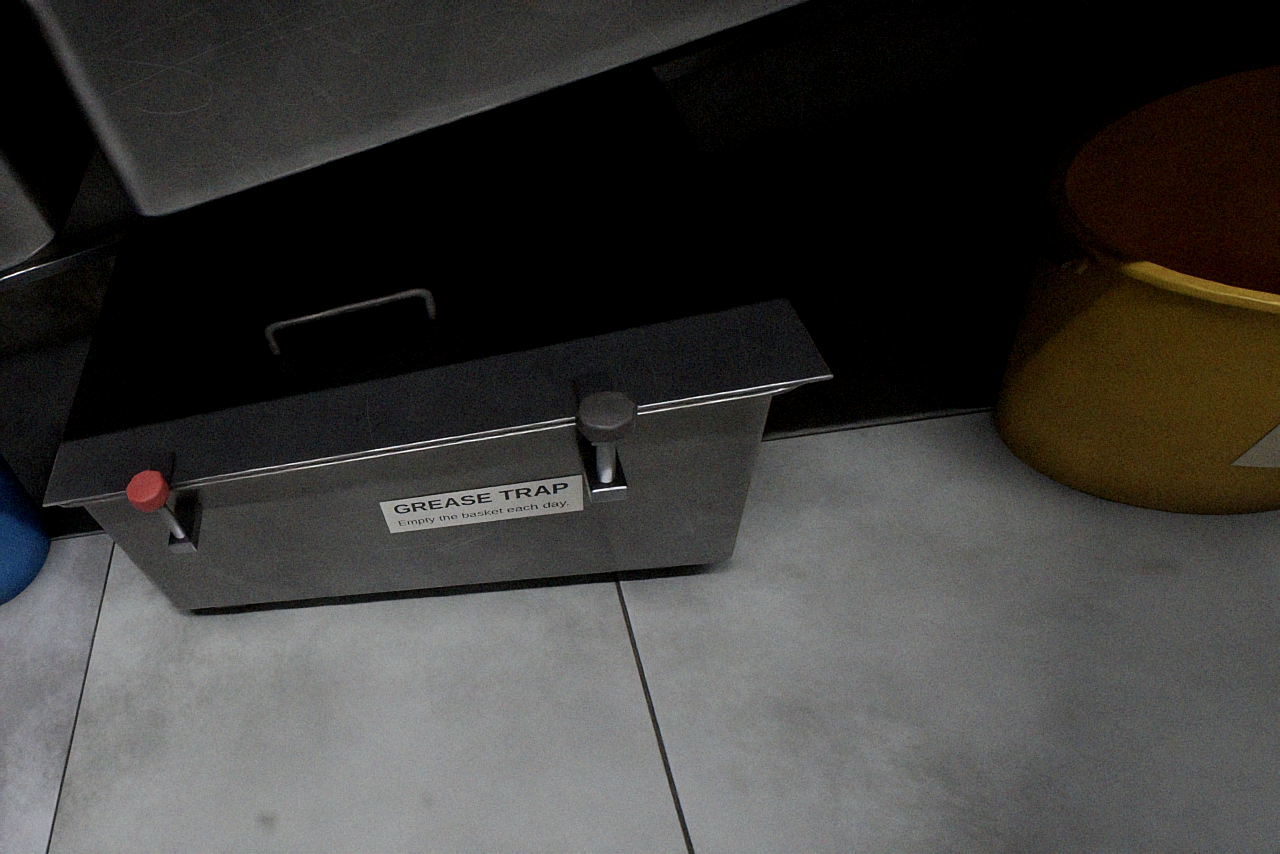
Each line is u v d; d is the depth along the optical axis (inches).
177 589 31.90
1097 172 21.69
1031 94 33.38
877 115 35.86
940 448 26.06
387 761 27.34
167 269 33.11
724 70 35.04
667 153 24.30
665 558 25.28
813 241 33.30
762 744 22.99
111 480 26.00
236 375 26.62
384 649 30.06
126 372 29.59
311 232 30.16
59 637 37.77
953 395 26.96
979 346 27.65
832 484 26.74
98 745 32.94
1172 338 18.81
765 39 31.95
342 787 27.45
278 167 14.58
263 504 25.94
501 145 28.37
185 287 31.59
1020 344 23.20
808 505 26.63
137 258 34.87
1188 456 20.80
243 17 12.48
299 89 13.31
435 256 26.03
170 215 43.92
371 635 30.68
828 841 21.10
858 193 33.89
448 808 25.53
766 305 19.32
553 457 21.96
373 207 29.41
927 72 34.26
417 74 12.83
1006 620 22.53
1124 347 19.83
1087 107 31.88
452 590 30.37
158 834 29.30
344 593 30.23
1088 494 23.65
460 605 29.83
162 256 34.01
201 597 32.19
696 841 22.23
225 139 14.26
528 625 28.19
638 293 21.30
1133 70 32.07
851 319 30.30
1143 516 22.81
